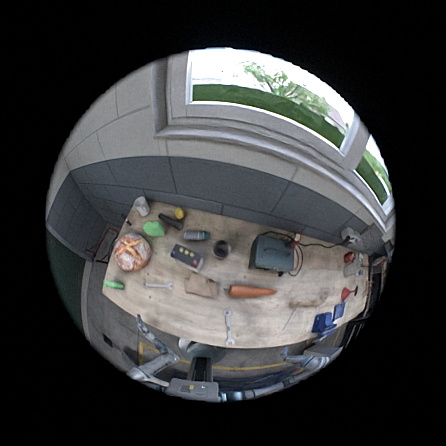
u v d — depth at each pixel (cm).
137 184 67.8
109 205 105.1
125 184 69.4
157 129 37.3
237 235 72.3
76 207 87.2
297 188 47.7
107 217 143.3
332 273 62.8
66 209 66.0
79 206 93.5
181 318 50.0
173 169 54.5
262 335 46.9
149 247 61.6
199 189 63.3
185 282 58.4
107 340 67.7
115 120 27.9
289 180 46.1
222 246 65.3
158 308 50.8
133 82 12.4
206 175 54.7
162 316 49.0
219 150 42.7
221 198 65.7
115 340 75.6
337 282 59.2
